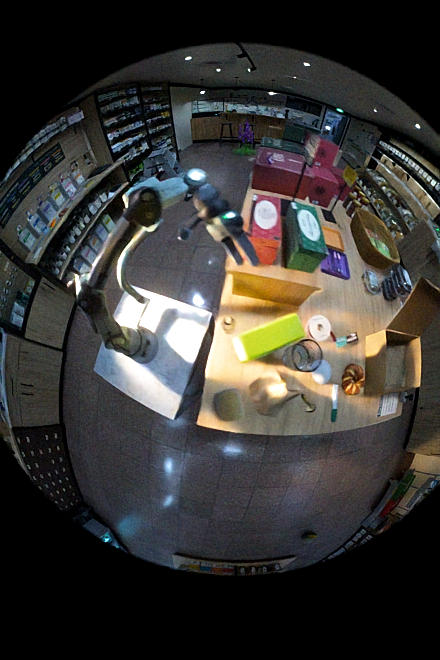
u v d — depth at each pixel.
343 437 0.995
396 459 0.737
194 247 1.597
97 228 1.295
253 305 0.541
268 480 0.871
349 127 2.274
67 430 0.805
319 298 0.559
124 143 1.049
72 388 1.019
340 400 0.435
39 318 0.751
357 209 0.622
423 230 1.068
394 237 1.767
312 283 0.395
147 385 0.536
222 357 0.482
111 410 1.017
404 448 0.754
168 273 1.485
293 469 0.908
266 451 0.986
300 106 2.206
